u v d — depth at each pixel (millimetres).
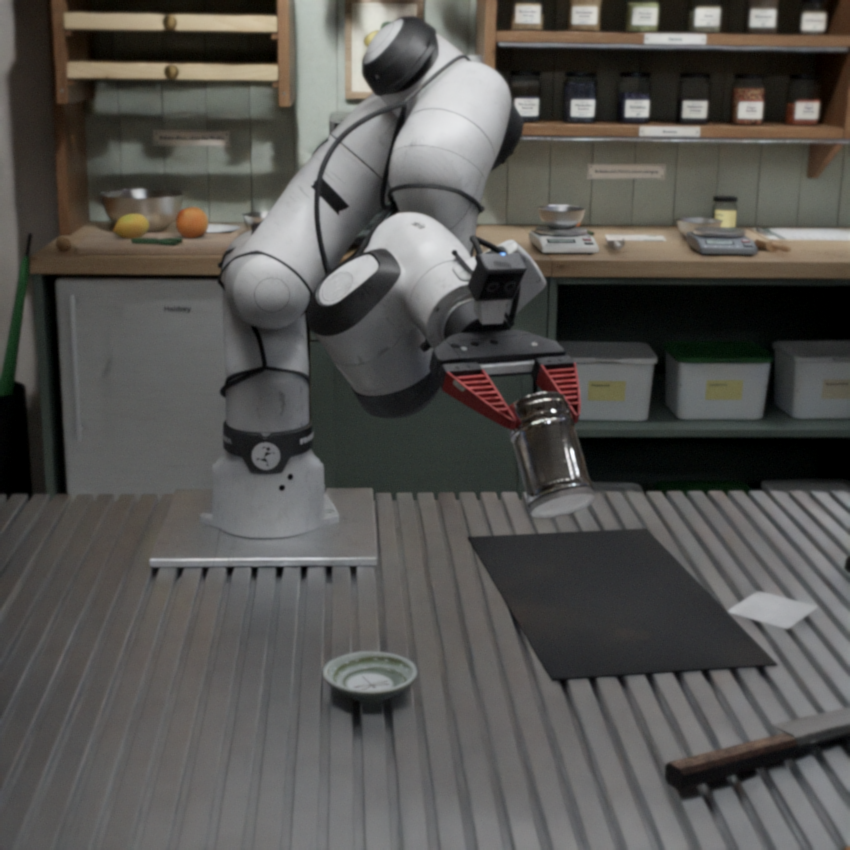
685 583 1727
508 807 1222
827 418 3443
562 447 1228
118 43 3580
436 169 1516
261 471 1819
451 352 1304
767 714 1398
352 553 1785
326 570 1790
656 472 3962
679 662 1507
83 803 1218
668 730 1362
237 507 1841
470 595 1685
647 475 3963
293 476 1838
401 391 1470
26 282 3676
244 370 1798
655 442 3938
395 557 1805
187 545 1804
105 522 1953
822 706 1416
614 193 3748
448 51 1650
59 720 1364
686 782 1240
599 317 3833
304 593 1715
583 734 1368
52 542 1840
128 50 3586
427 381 1482
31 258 3113
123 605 1641
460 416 3292
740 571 1775
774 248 3347
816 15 3436
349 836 1174
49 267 3121
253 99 3634
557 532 1934
